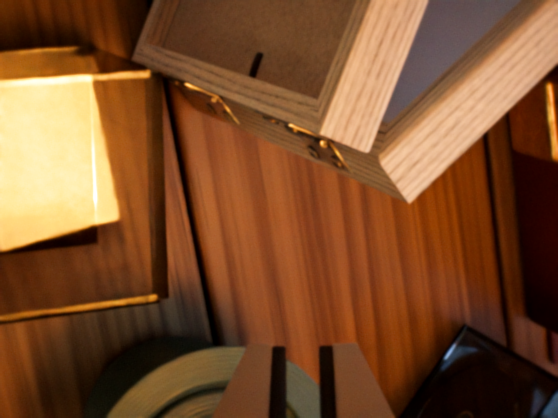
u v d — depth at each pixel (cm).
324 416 15.6
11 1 43.6
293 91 32.9
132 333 48.4
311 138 34.6
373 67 31.0
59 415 47.9
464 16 36.8
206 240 48.7
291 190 49.7
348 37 31.1
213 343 50.7
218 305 49.6
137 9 45.6
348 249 51.4
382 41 31.0
